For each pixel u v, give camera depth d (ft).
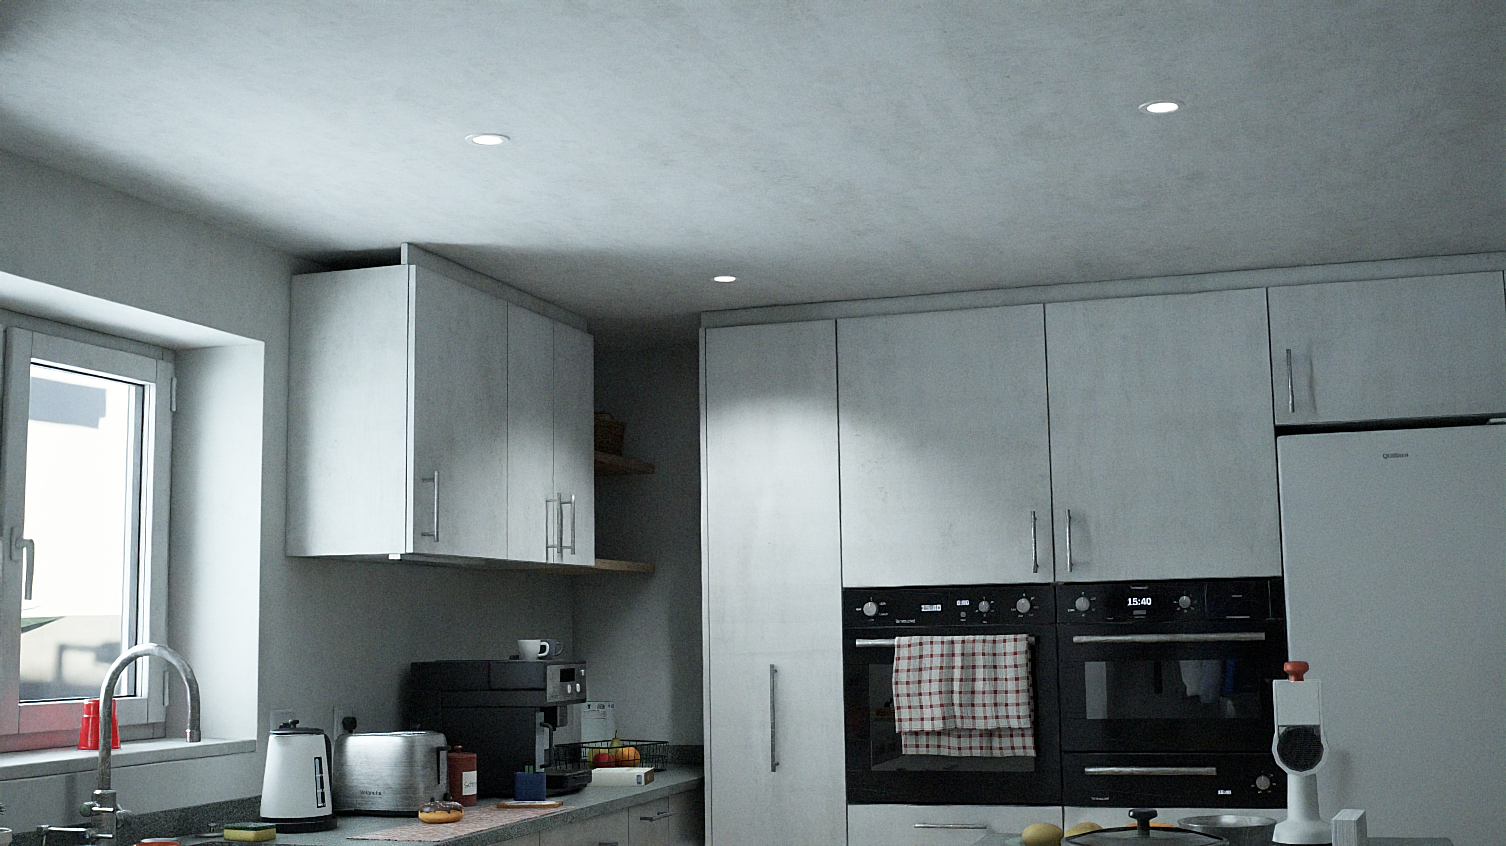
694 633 18.121
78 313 11.940
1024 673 14.821
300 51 8.952
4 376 11.661
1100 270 14.898
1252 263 14.696
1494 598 13.865
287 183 11.568
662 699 18.141
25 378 11.760
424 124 10.294
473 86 9.597
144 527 13.024
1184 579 14.857
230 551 13.144
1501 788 13.671
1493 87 9.861
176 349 13.512
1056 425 15.225
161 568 13.080
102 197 11.509
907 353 15.730
